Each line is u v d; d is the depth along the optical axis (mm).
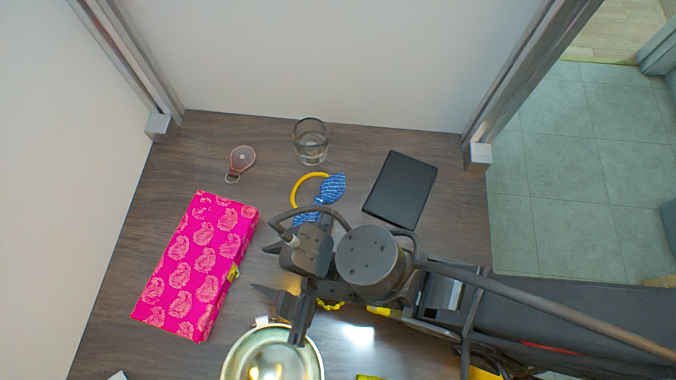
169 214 586
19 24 373
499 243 1312
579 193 1398
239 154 624
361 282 317
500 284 189
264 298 534
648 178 1427
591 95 1592
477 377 494
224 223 541
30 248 412
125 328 515
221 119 663
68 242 467
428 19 445
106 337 510
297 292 538
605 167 1446
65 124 444
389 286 328
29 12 383
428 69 520
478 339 285
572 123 1531
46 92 413
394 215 574
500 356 369
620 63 1665
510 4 416
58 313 463
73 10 440
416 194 589
